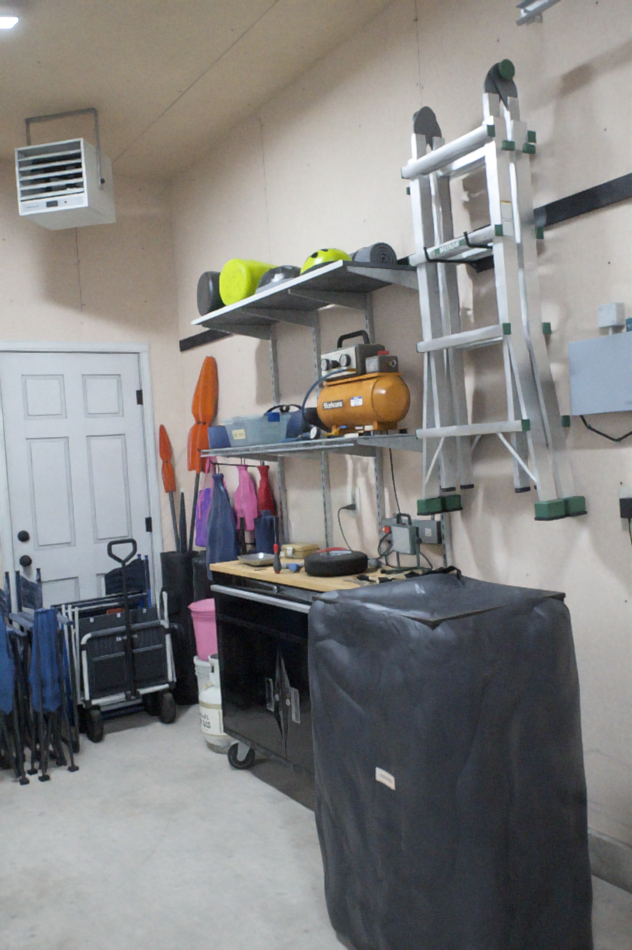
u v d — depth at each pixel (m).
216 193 4.687
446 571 2.428
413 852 2.081
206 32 3.437
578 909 2.206
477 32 2.935
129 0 3.166
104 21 3.303
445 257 2.868
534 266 2.692
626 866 2.615
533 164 2.765
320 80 3.758
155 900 2.750
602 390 2.485
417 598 2.316
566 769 2.189
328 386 3.452
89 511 4.929
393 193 3.383
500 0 2.836
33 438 4.771
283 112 4.038
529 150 2.631
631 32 2.428
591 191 2.556
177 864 2.985
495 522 3.029
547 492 2.599
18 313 4.719
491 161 2.618
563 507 2.594
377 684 2.202
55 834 3.297
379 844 2.182
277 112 4.084
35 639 3.901
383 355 3.178
